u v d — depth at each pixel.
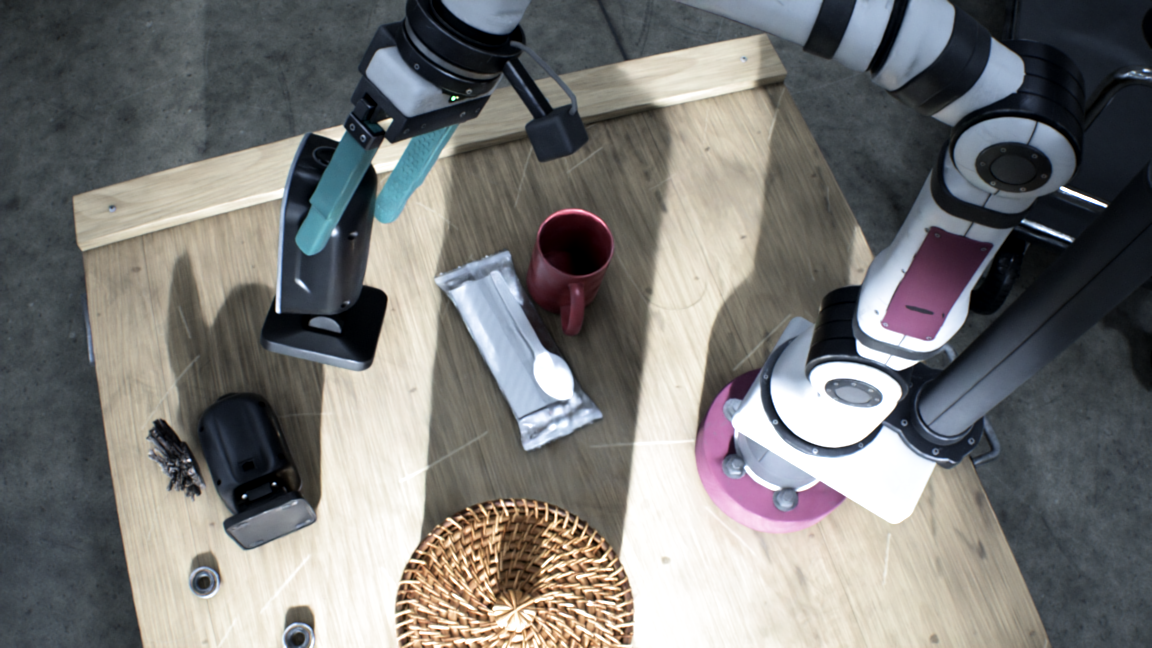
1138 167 1.816
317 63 2.135
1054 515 1.802
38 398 1.763
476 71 0.535
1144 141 1.846
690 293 1.121
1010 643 0.970
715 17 2.267
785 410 0.839
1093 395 1.917
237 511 0.956
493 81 0.551
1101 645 1.695
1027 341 0.678
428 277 1.107
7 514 1.663
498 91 1.201
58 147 2.003
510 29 0.531
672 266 1.134
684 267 1.134
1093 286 0.595
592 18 2.239
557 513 0.804
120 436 1.002
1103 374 1.940
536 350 1.064
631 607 0.776
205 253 1.101
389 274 1.105
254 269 1.096
